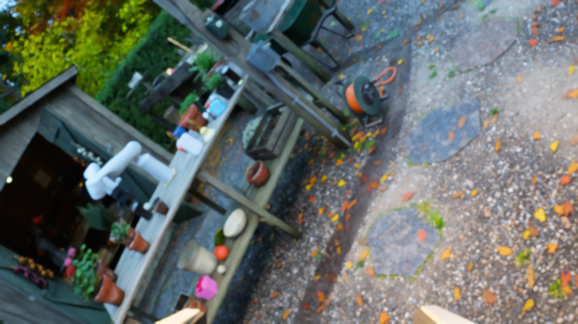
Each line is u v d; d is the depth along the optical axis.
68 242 4.826
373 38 3.197
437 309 0.091
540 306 1.059
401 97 2.405
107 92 6.068
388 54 2.846
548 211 1.233
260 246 2.680
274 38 3.129
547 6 1.762
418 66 2.455
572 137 1.289
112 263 5.450
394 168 2.082
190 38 7.109
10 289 3.010
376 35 3.172
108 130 3.868
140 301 3.839
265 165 2.613
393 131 2.279
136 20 17.880
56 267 4.887
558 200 1.221
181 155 2.424
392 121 2.343
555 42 1.603
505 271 1.254
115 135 3.912
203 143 2.171
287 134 2.580
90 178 1.792
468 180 1.648
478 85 1.915
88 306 3.183
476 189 1.584
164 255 4.023
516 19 1.918
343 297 1.818
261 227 2.808
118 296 1.754
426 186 1.834
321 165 2.671
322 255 2.133
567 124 1.345
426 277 1.529
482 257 1.373
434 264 1.536
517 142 1.528
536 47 1.689
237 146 4.184
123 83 6.235
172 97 4.832
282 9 3.203
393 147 2.199
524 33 1.814
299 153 3.020
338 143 2.545
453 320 0.077
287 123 2.590
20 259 2.908
